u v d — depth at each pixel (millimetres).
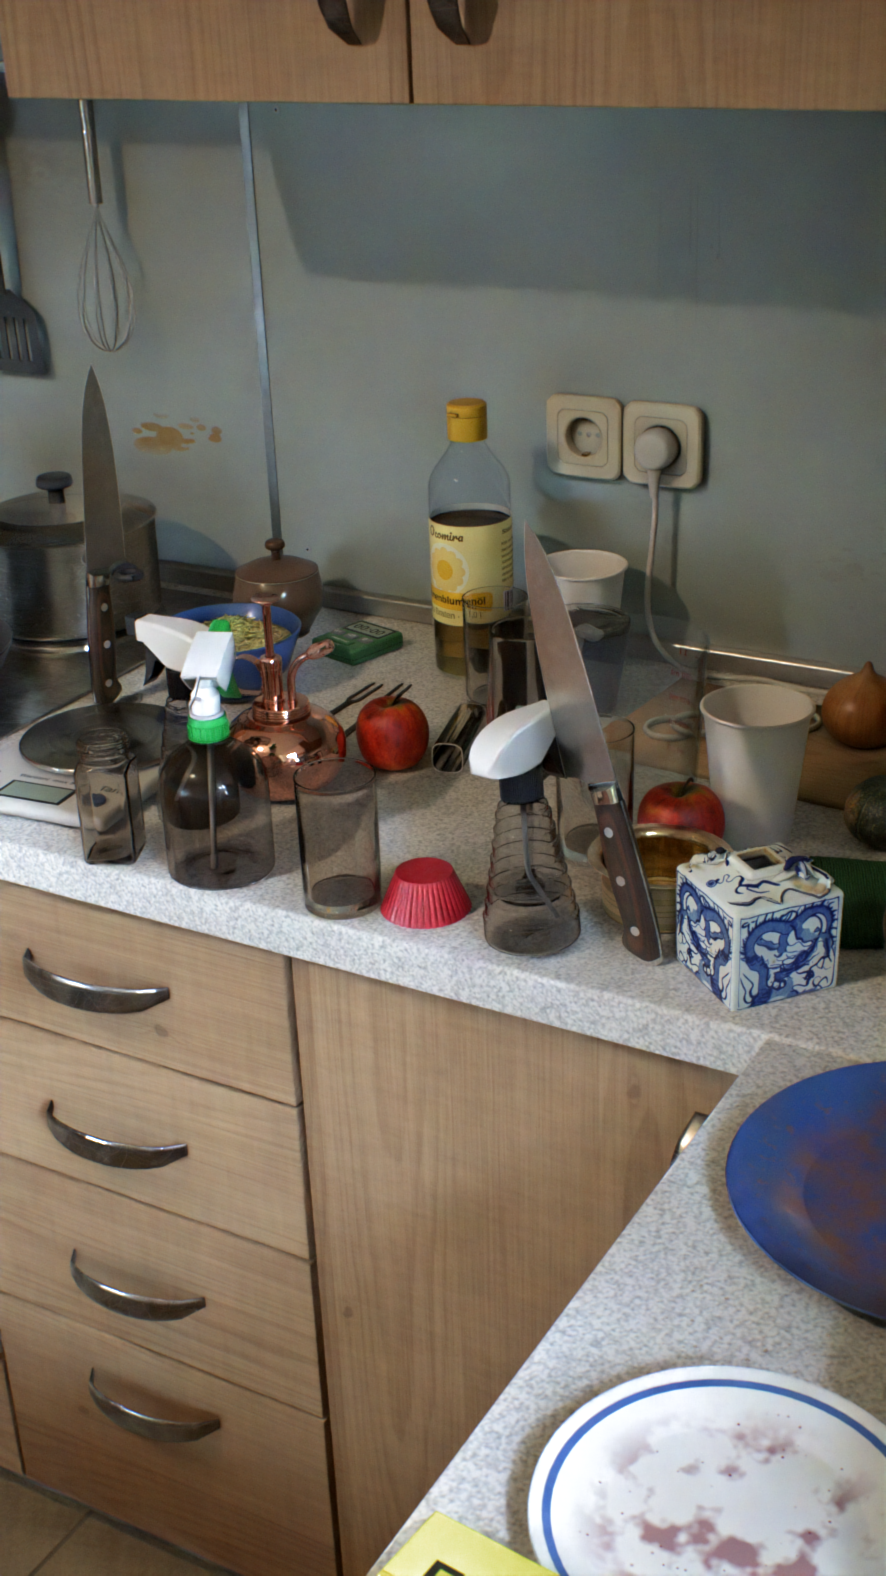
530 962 1357
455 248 1827
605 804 1316
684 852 1447
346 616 2037
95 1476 1925
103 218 2020
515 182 1768
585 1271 1463
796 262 1666
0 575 1933
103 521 1757
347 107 1824
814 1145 1131
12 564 1920
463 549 1787
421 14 1380
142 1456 1868
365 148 1832
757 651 1839
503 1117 1440
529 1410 954
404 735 1636
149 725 1714
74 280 2073
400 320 1889
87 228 2036
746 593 1820
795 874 1280
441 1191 1506
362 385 1942
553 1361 985
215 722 1442
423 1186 1514
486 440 1895
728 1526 872
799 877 1283
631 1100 1370
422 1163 1504
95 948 1597
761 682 1820
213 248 1966
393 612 2018
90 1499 1947
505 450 1889
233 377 2019
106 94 1544
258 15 1447
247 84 1476
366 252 1877
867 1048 1241
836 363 1685
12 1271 1851
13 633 1959
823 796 1568
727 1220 1085
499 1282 1515
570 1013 1337
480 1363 1565
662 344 1760
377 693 1833
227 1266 1681
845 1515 875
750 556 1802
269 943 1459
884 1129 1146
